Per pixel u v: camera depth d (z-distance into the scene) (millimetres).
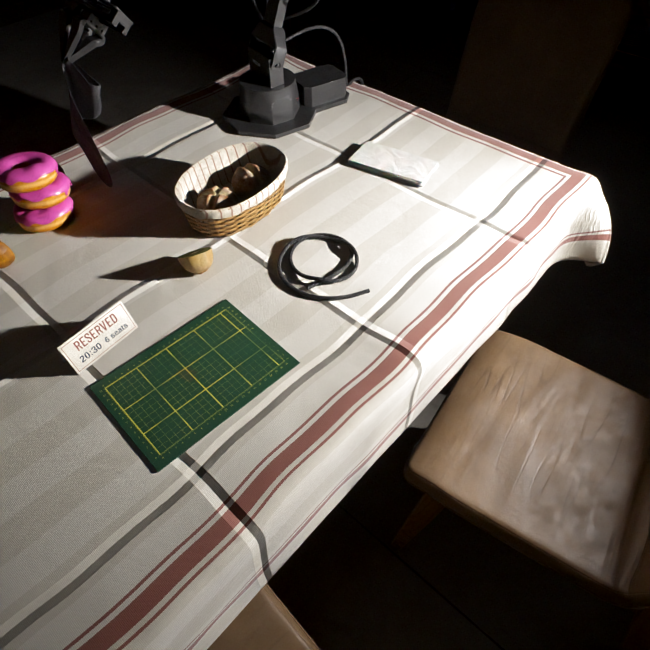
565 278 1907
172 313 821
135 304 834
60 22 848
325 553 1306
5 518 618
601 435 1007
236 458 662
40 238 941
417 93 2812
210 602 607
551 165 1057
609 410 1040
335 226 951
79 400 721
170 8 3641
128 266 891
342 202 996
